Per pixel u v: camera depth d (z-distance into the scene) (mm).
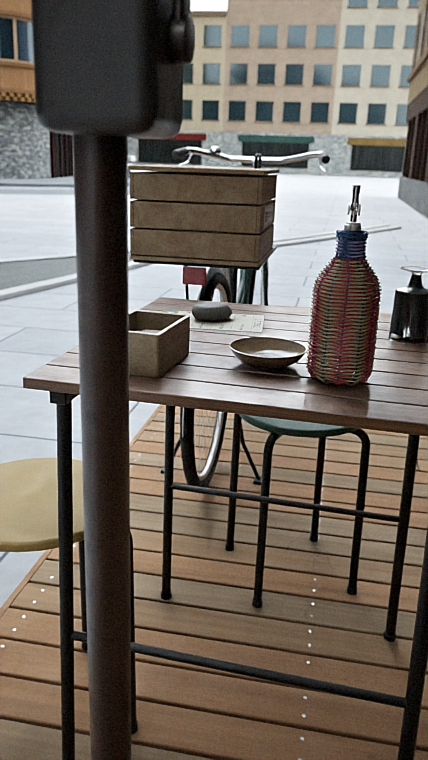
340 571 1728
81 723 1240
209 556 1774
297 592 1638
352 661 1426
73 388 863
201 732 1229
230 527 1779
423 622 866
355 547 1597
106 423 507
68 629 1013
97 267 470
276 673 954
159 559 1753
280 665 1399
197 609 1564
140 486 2137
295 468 2301
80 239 469
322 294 858
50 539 1006
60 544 972
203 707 1287
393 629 1472
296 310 1325
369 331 862
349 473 2277
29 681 1334
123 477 529
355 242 841
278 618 1547
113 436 512
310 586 1663
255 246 1592
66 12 398
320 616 1555
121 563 551
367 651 1448
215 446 2204
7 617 1515
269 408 806
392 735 1237
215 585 1654
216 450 2200
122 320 490
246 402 813
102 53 401
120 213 466
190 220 1602
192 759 1173
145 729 1231
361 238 863
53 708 1271
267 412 808
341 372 868
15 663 1379
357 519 1575
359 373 873
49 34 404
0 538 1002
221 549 1807
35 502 1107
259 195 1554
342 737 1229
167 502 1508
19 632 1469
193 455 1775
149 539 1843
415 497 2139
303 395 844
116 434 513
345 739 1225
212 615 1545
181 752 1198
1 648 1420
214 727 1241
